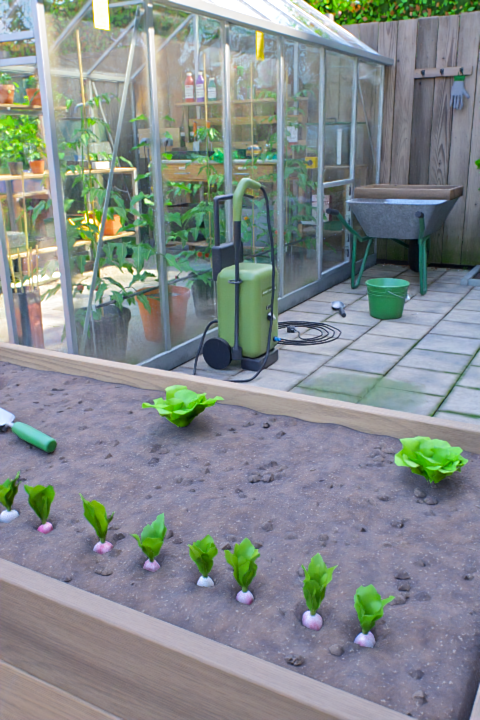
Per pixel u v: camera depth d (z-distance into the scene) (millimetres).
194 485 1202
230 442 1352
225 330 3007
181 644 763
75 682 871
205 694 753
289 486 1182
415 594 901
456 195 4498
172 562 976
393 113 5190
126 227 3388
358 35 5140
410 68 5027
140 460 1302
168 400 1446
